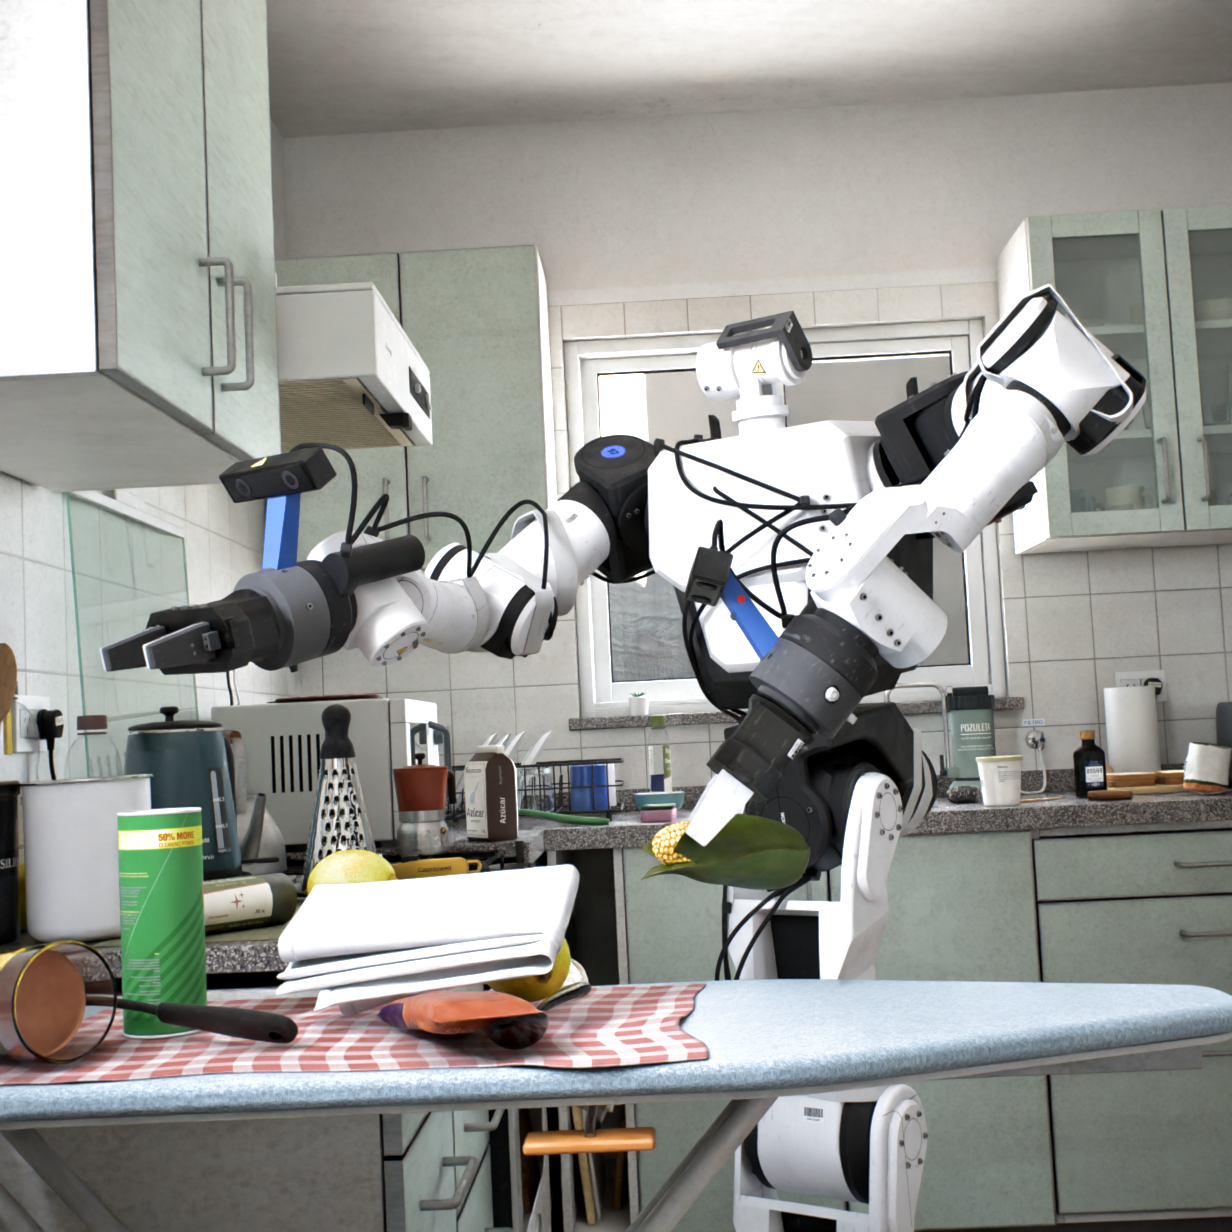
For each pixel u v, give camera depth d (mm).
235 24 2082
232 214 2018
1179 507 3410
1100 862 3122
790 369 1744
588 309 3819
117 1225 1315
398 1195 1481
